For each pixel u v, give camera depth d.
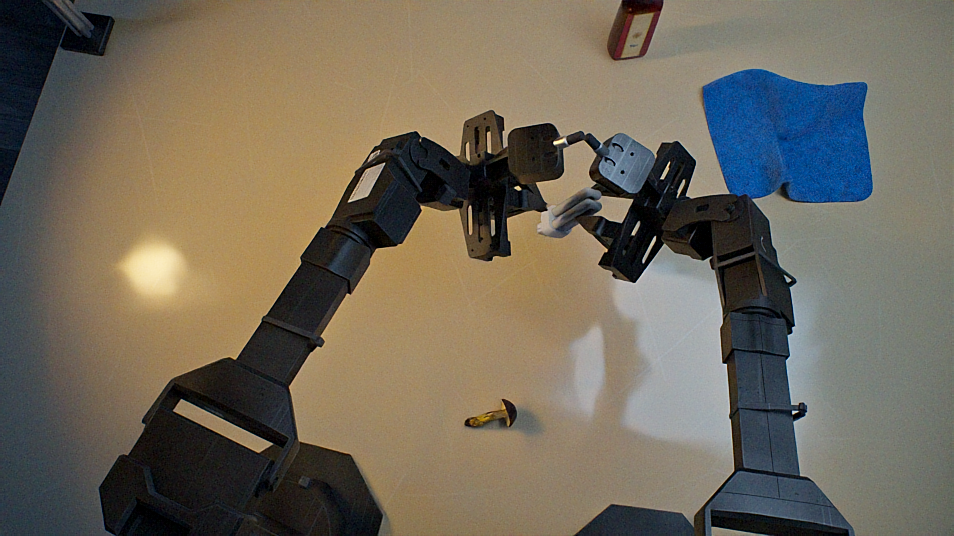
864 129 1.013
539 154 0.657
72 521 0.896
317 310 0.568
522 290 0.964
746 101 1.016
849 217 0.986
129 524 0.484
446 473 0.907
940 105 1.026
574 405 0.927
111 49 1.056
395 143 0.647
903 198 0.992
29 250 0.982
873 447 0.912
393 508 0.898
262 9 1.070
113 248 0.982
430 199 0.684
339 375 0.938
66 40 1.047
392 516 0.895
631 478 0.904
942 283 0.963
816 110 0.981
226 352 0.946
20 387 0.937
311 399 0.931
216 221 0.990
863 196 0.989
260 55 1.052
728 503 0.500
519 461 0.910
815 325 0.950
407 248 0.979
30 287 0.969
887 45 1.050
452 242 0.981
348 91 1.037
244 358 0.541
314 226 0.988
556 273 0.969
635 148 0.675
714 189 0.997
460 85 1.038
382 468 0.909
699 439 0.915
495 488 0.903
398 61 1.048
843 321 0.951
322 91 1.037
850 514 0.892
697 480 0.903
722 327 0.607
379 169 0.628
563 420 0.922
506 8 1.068
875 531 0.887
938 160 1.005
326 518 0.817
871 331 0.948
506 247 0.726
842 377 0.933
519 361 0.941
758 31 1.056
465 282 0.967
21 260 0.979
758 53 1.048
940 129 1.017
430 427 0.921
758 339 0.577
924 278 0.965
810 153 1.004
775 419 0.543
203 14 1.069
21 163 1.013
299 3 1.073
